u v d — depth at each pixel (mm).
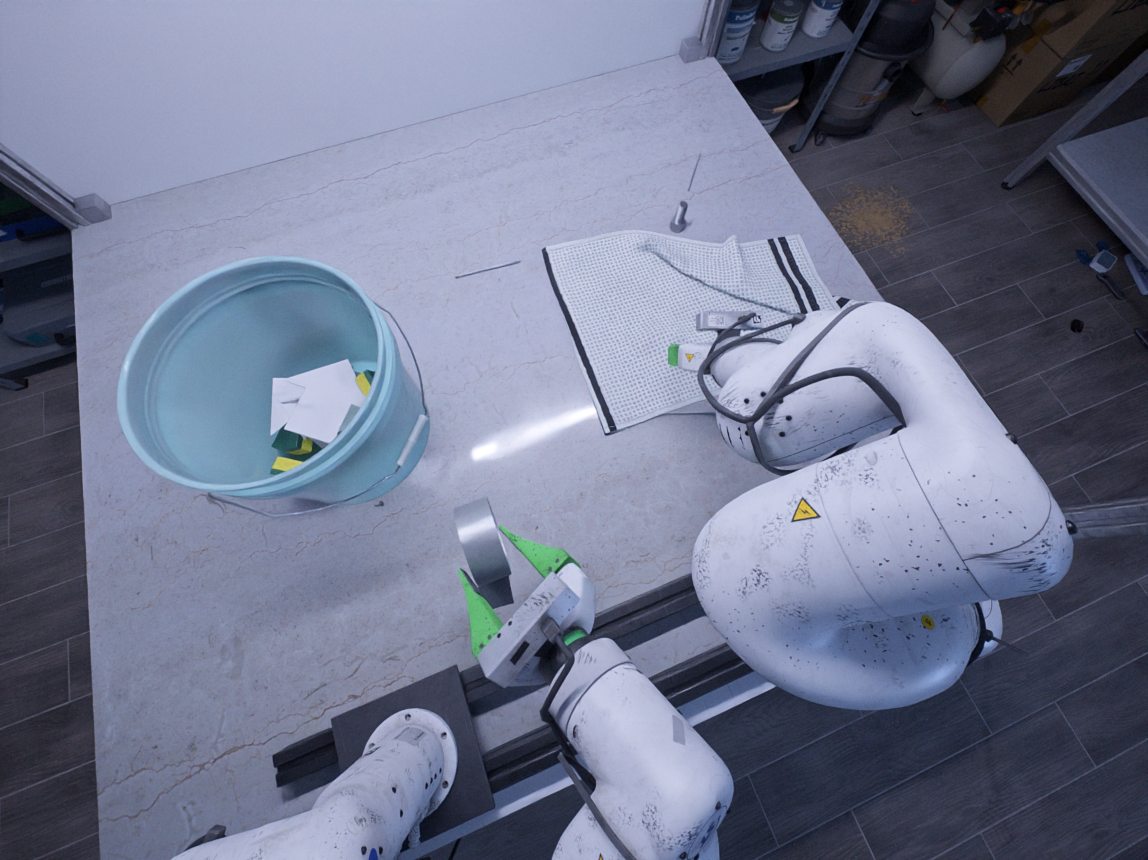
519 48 1008
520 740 664
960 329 1788
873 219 1956
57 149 865
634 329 895
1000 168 2058
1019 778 1314
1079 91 2113
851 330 289
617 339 892
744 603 253
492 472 807
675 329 885
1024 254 1907
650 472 810
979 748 1336
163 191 999
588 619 431
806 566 232
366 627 724
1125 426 1665
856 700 258
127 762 663
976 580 199
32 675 1367
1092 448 1637
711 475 810
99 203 952
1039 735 1349
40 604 1430
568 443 826
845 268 955
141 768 661
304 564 754
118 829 638
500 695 696
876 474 224
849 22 1761
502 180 1020
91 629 719
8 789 1277
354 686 698
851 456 244
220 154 976
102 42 760
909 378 243
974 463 198
